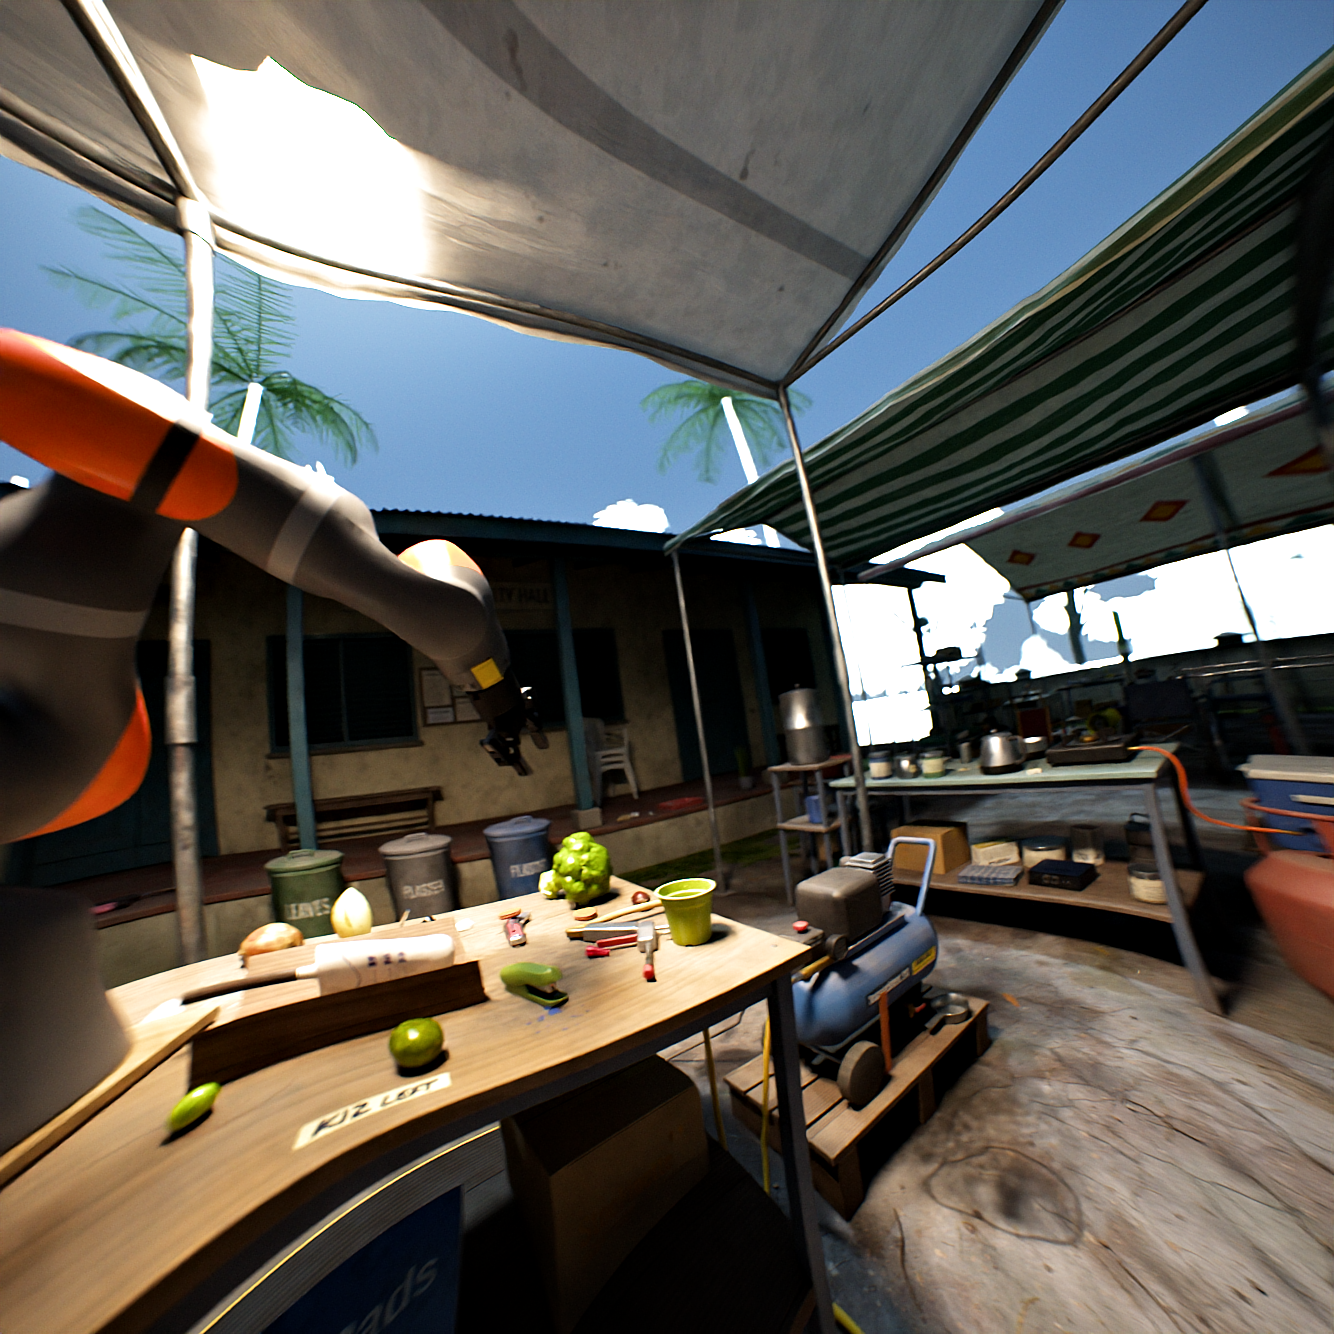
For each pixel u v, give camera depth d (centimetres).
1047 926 182.0
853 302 176.3
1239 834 233.0
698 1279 60.8
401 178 106.1
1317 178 149.2
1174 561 650.4
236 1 87.4
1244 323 192.7
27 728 44.9
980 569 1840.2
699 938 72.0
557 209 120.5
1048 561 715.7
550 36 91.5
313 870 245.4
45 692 43.8
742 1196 70.2
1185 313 185.1
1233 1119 100.8
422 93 95.9
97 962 48.8
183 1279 30.6
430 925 76.0
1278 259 174.1
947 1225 84.0
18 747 44.0
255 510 46.6
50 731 45.5
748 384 203.3
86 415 36.1
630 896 100.7
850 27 102.2
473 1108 40.2
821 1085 108.5
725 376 197.3
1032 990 143.9
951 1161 94.0
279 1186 32.9
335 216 111.3
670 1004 55.2
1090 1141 95.6
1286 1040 118.6
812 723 274.2
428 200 111.6
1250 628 277.2
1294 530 562.9
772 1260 61.5
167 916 244.1
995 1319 74.8
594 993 60.1
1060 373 214.9
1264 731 477.0
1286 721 269.1
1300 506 530.5
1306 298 162.9
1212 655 661.1
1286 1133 99.8
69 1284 31.9
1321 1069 112.8
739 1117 115.4
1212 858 210.2
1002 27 118.2
